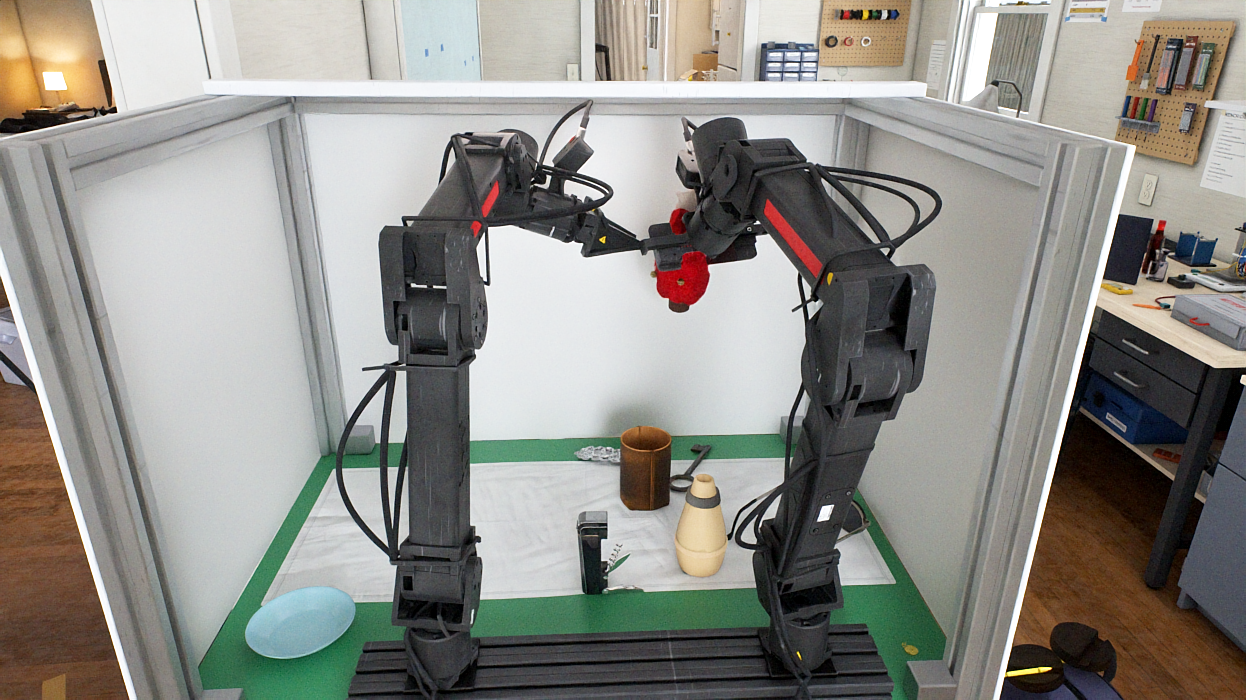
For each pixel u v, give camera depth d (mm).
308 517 1149
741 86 953
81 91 8053
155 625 736
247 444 1025
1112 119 3359
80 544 2521
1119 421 2823
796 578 798
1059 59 3698
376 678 836
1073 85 3603
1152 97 3107
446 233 731
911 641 933
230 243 985
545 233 1009
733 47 5502
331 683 869
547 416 1350
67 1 7744
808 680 815
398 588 810
